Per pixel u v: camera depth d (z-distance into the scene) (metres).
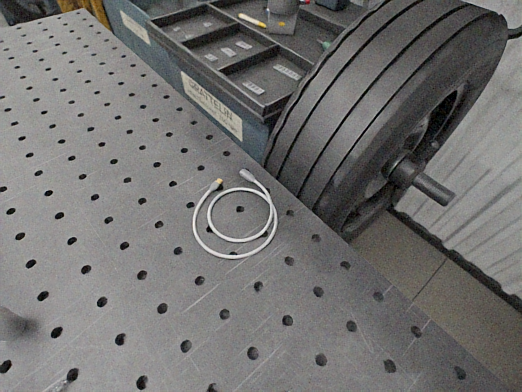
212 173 0.445
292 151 0.486
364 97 0.421
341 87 0.433
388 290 0.339
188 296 0.331
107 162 0.455
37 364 0.286
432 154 0.814
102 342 0.300
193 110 0.538
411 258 1.301
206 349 0.298
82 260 0.354
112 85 0.583
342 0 0.855
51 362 0.288
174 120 0.520
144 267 0.351
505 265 1.120
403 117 0.400
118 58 0.648
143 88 0.578
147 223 0.389
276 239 0.378
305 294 0.335
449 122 0.717
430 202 1.242
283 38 0.817
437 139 0.764
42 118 0.517
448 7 0.441
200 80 0.798
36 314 0.315
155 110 0.536
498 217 1.053
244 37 0.816
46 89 0.571
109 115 0.525
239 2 0.967
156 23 0.832
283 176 0.513
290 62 0.737
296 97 0.480
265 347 0.300
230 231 0.384
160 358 0.292
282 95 0.601
